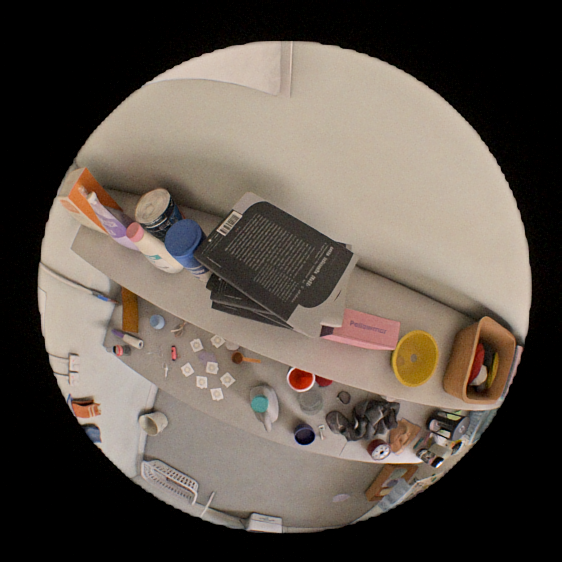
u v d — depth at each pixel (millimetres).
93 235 513
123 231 397
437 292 446
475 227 221
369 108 156
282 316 252
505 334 354
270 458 1602
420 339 436
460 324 467
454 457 927
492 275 278
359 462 1581
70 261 594
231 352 952
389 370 444
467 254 280
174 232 294
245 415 887
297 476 1552
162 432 1616
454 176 176
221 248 269
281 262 267
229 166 328
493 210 171
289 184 327
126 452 1172
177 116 230
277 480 1538
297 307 253
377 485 1374
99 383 914
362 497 1442
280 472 1563
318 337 460
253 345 455
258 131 239
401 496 891
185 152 316
